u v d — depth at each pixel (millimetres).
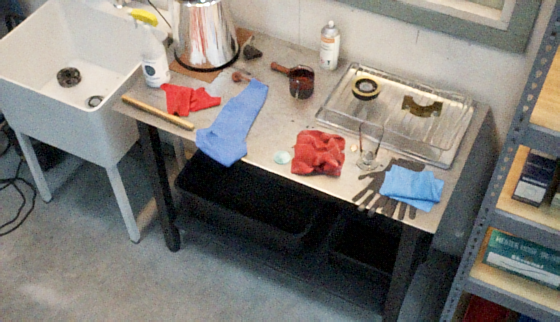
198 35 2254
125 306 2784
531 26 1972
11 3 3042
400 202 1988
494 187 2020
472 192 2587
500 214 1955
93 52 2889
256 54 2412
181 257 2935
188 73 2371
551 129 1682
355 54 2379
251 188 2892
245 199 2854
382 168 2074
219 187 2899
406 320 2721
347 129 2150
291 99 2280
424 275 2855
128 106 2272
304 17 2371
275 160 2094
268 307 2770
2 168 3287
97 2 2723
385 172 2062
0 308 2789
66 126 2482
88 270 2901
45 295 2825
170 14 2266
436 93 2265
